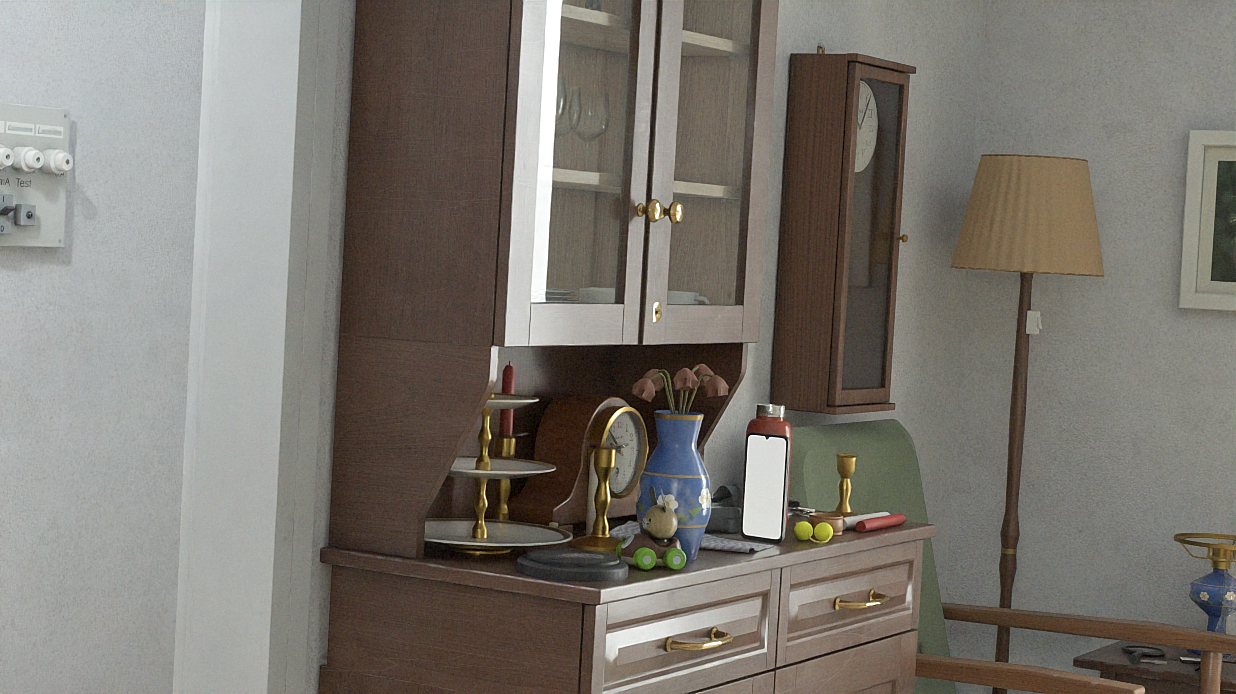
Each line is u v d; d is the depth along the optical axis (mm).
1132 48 4953
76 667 5113
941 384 5085
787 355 4348
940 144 4985
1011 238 4715
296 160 3100
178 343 5324
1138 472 4954
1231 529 4850
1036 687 3847
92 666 5157
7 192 4795
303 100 3104
